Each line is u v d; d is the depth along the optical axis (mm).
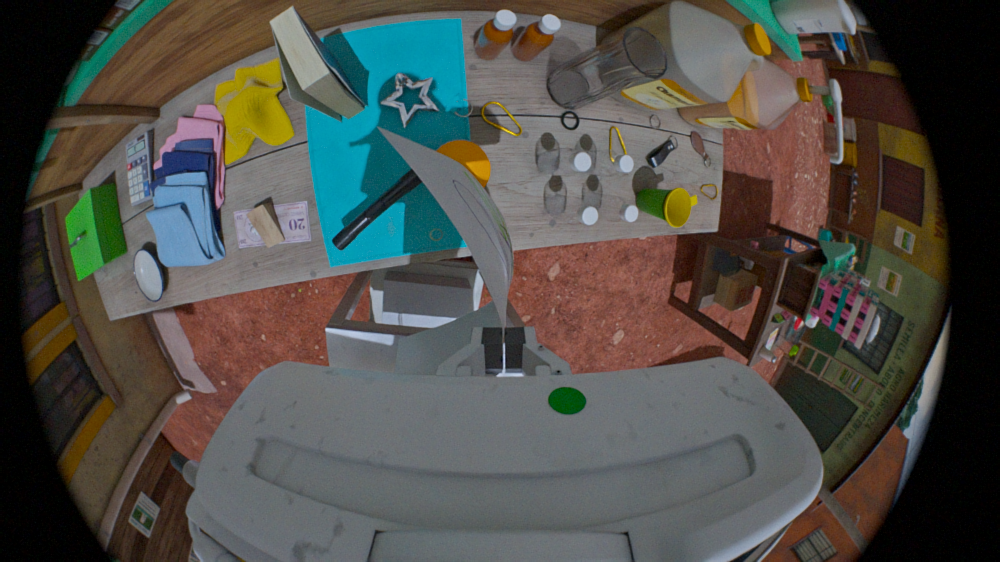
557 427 69
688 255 1568
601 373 88
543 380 87
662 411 68
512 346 123
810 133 1428
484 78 364
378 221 422
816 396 2460
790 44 148
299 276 426
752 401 60
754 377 67
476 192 275
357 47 303
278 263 408
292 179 364
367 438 66
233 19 145
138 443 593
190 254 323
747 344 1043
